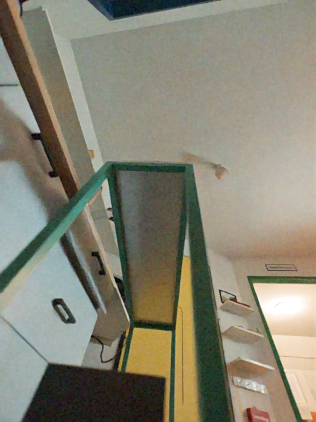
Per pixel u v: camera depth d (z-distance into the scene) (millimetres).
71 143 1518
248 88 1847
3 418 467
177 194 721
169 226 808
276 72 1761
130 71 1866
